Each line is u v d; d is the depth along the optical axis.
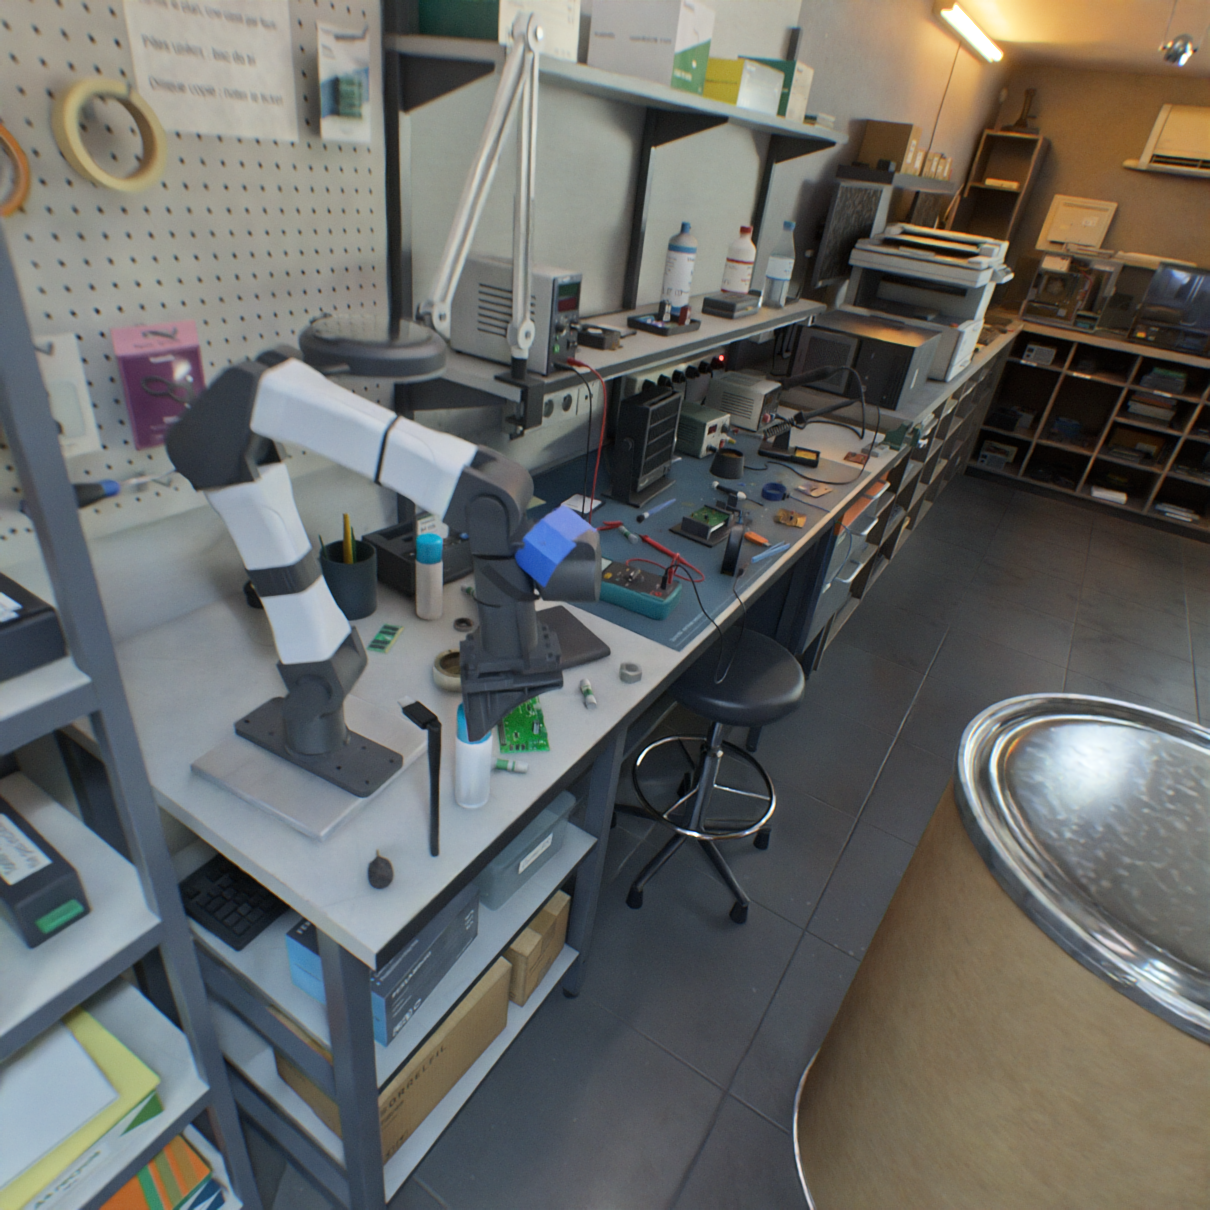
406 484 0.682
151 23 0.800
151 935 0.808
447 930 1.061
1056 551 4.023
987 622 3.269
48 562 0.595
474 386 1.197
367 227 1.115
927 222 3.653
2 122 0.729
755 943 1.796
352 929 0.718
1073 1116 0.883
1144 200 4.383
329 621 0.794
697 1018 1.624
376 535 1.234
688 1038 1.585
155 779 0.843
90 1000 1.062
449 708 1.002
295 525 0.750
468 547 1.263
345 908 0.735
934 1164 1.062
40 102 0.747
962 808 0.972
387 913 0.736
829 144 2.072
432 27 1.035
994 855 0.899
